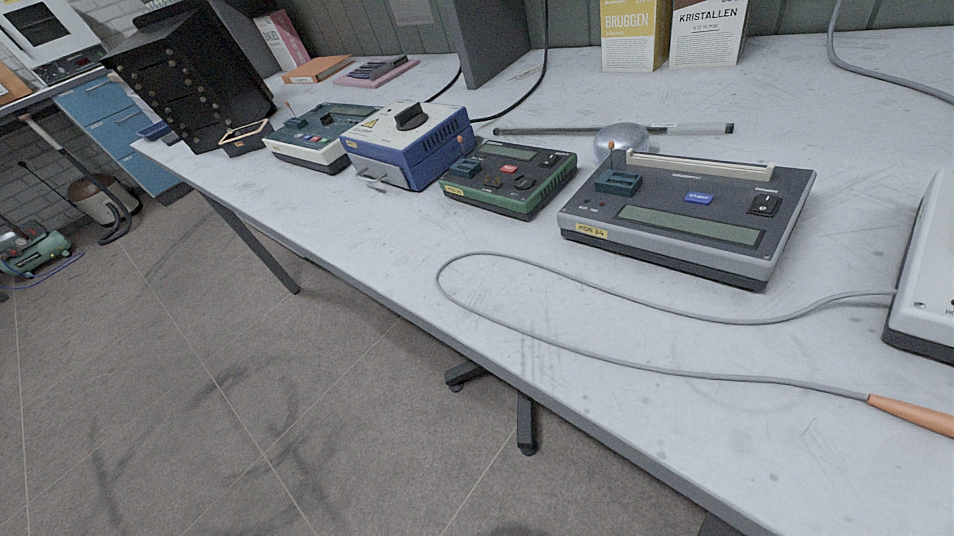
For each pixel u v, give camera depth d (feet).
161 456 4.259
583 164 1.567
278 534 3.341
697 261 0.992
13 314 7.613
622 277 1.110
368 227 1.673
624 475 2.950
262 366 4.802
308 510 3.410
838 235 1.022
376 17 3.582
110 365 5.649
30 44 7.506
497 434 3.417
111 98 8.239
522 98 2.155
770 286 0.970
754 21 1.919
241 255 6.897
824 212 1.084
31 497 4.354
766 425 0.765
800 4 1.784
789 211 0.967
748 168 1.081
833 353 0.825
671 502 2.764
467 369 3.641
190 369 5.124
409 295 1.297
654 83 1.889
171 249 7.809
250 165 2.626
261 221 1.992
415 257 1.435
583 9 2.378
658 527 2.688
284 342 5.000
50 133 9.227
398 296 1.309
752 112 1.503
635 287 1.073
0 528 4.177
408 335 4.508
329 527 3.264
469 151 1.880
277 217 1.972
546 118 1.944
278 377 4.601
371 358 4.416
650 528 2.695
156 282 7.017
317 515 3.359
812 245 1.021
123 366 5.552
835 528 0.642
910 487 0.654
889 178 1.108
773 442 0.743
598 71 2.172
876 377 0.775
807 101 1.458
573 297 1.106
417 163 1.687
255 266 6.509
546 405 0.986
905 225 0.992
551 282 1.168
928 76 1.373
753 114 1.492
